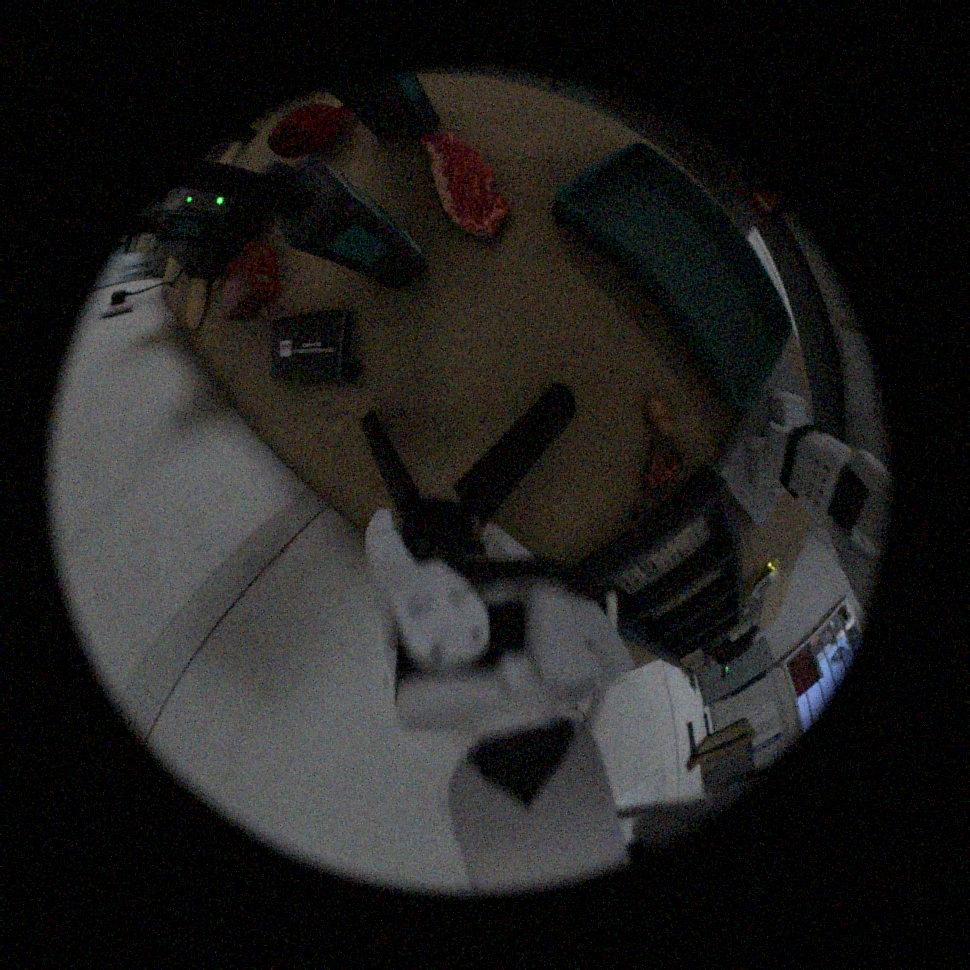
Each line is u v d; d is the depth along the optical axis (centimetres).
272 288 12.3
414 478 20.3
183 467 12.4
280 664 10.8
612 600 6.8
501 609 6.0
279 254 11.3
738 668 55.7
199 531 11.6
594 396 14.7
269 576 14.9
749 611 44.7
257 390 18.7
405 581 5.5
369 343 15.4
